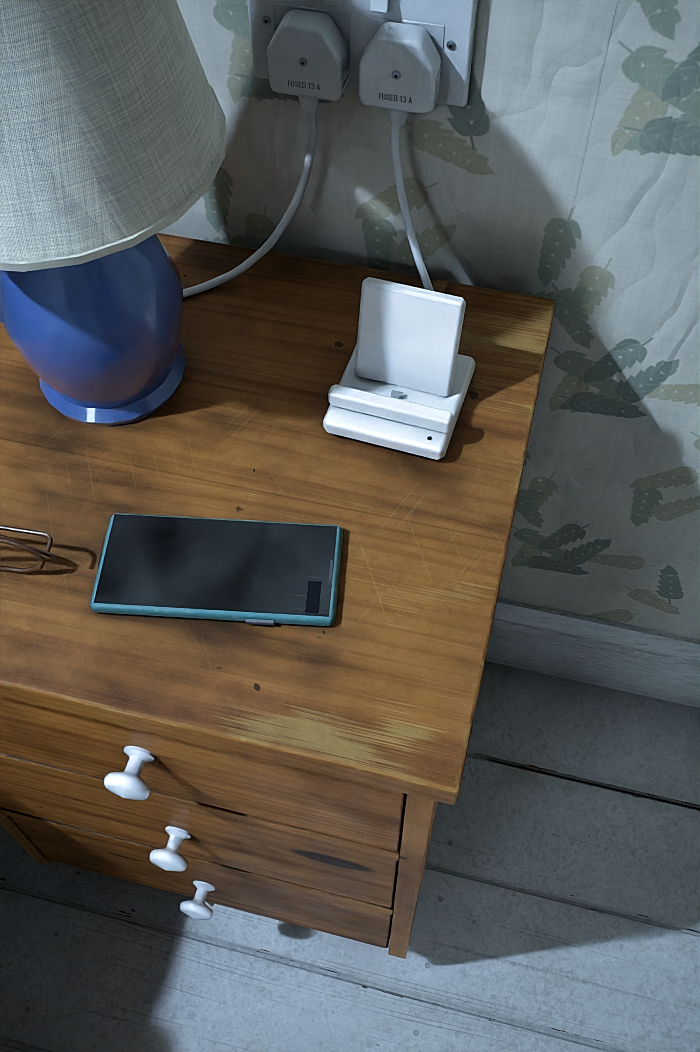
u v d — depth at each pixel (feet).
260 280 2.577
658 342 2.664
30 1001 3.553
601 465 3.125
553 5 2.016
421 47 2.055
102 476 2.250
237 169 2.539
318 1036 3.485
